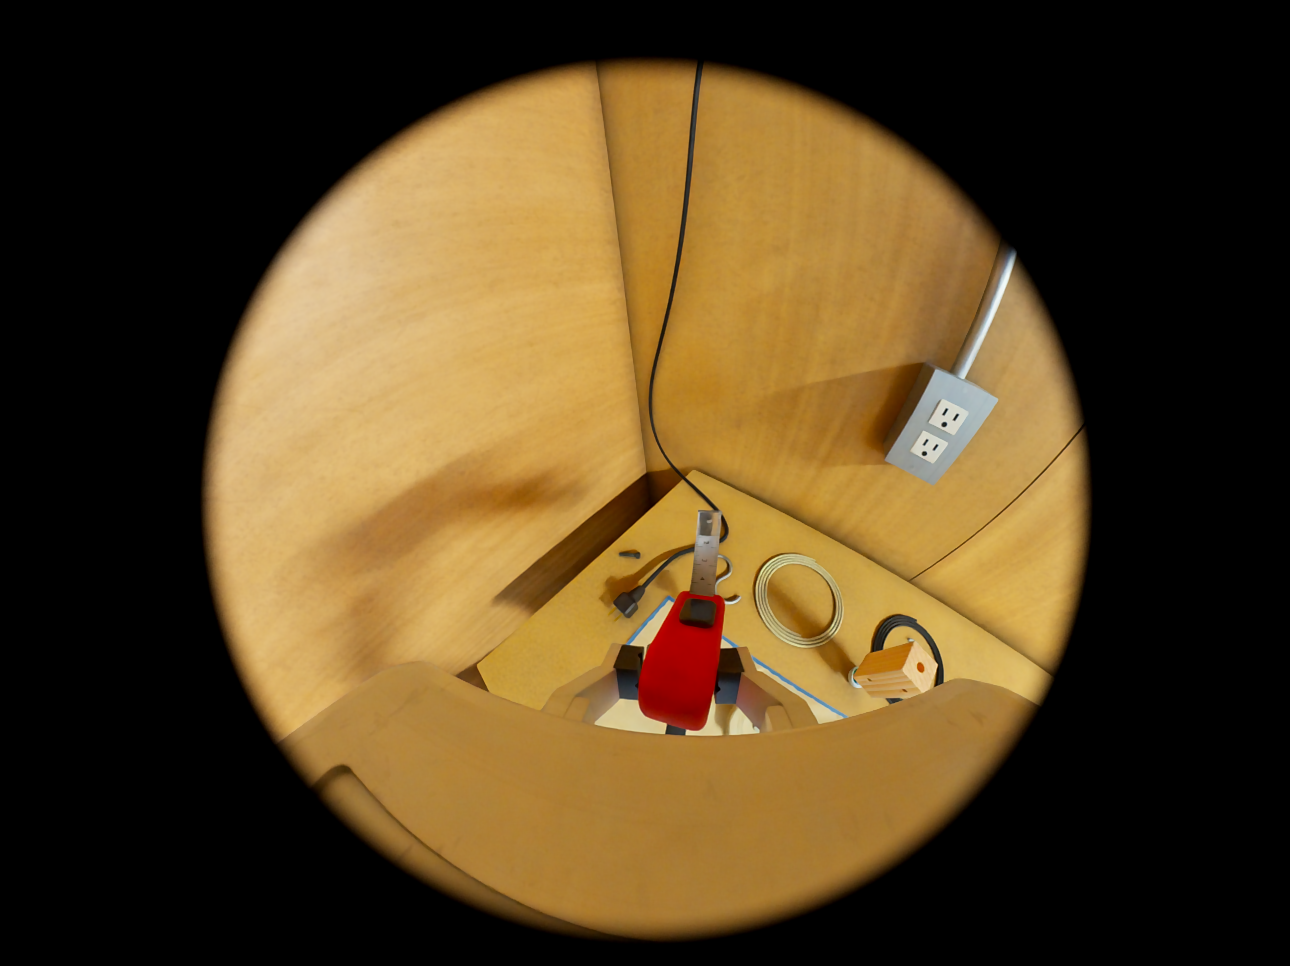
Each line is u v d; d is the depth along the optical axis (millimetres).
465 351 213
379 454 182
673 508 422
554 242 205
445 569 313
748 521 384
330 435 128
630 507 686
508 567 427
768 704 52
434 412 219
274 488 85
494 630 460
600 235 236
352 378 127
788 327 218
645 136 112
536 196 148
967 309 71
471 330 205
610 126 108
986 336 69
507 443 322
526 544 441
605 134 121
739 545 354
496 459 319
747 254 186
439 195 85
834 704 175
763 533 364
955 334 92
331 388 112
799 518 385
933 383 114
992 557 134
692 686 58
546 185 144
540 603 558
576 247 228
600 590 323
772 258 173
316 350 85
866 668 163
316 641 138
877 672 142
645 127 101
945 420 119
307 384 90
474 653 431
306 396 93
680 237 199
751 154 92
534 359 289
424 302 148
